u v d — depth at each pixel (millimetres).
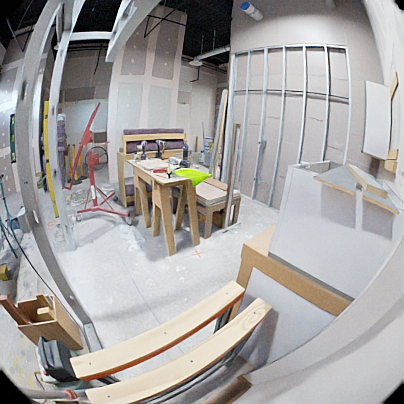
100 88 4954
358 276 339
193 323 474
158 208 1943
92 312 994
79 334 755
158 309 1200
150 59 3358
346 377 116
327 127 2127
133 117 3728
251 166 3457
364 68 1222
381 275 195
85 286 1213
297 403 159
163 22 3008
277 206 3154
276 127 2847
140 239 2043
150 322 1069
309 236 472
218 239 2223
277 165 2954
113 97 3204
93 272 1402
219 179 4706
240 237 2293
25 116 385
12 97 1683
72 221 2139
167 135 2878
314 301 454
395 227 245
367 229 320
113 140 3597
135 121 3800
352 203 353
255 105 3060
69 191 3157
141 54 3151
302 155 2588
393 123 789
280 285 577
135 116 3752
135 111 3703
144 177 1848
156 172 1746
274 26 2048
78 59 3766
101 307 1072
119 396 182
